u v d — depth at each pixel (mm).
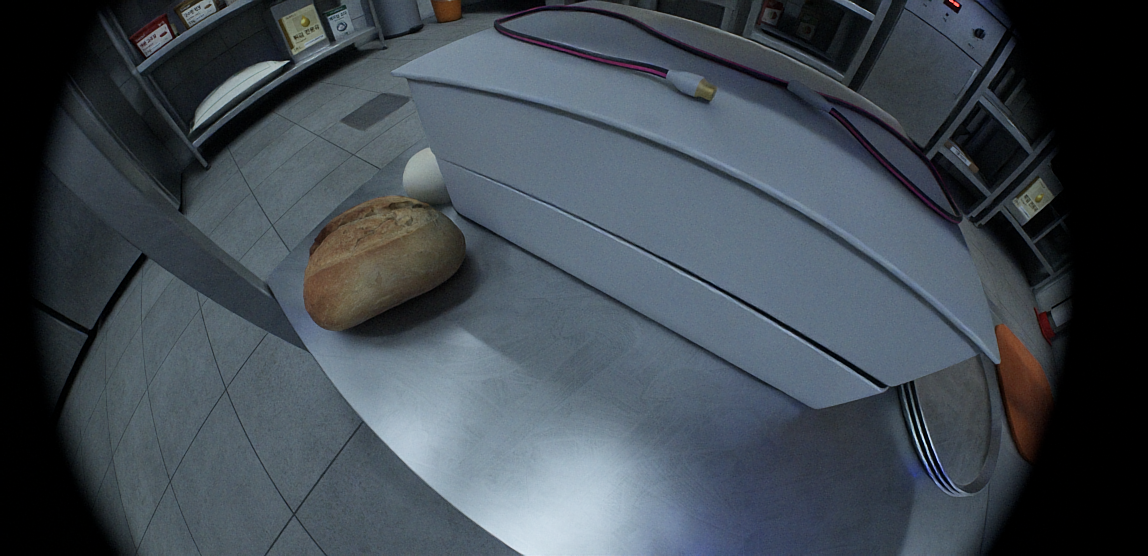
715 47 190
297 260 261
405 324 225
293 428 330
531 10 234
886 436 149
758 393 190
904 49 496
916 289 68
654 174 125
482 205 242
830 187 94
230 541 199
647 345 216
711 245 135
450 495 158
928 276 69
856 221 84
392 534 268
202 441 281
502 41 175
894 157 121
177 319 411
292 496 272
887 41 531
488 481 165
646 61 153
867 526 111
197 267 151
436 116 177
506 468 170
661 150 113
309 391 365
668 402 192
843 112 148
